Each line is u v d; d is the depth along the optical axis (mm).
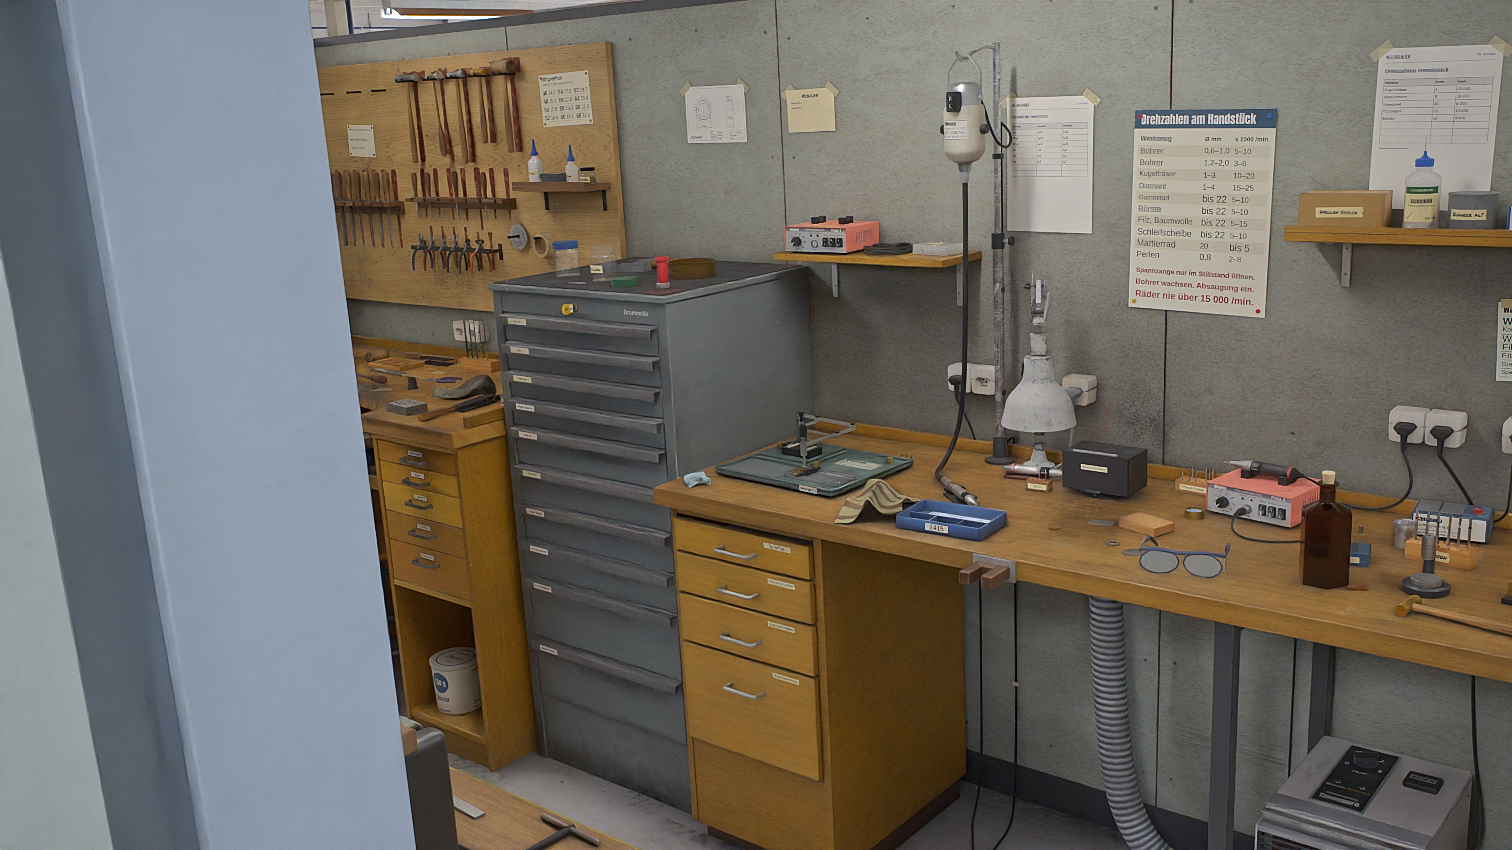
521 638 3756
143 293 666
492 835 1702
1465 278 2519
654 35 3663
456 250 4293
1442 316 2559
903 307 3339
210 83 681
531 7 10602
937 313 3279
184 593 701
